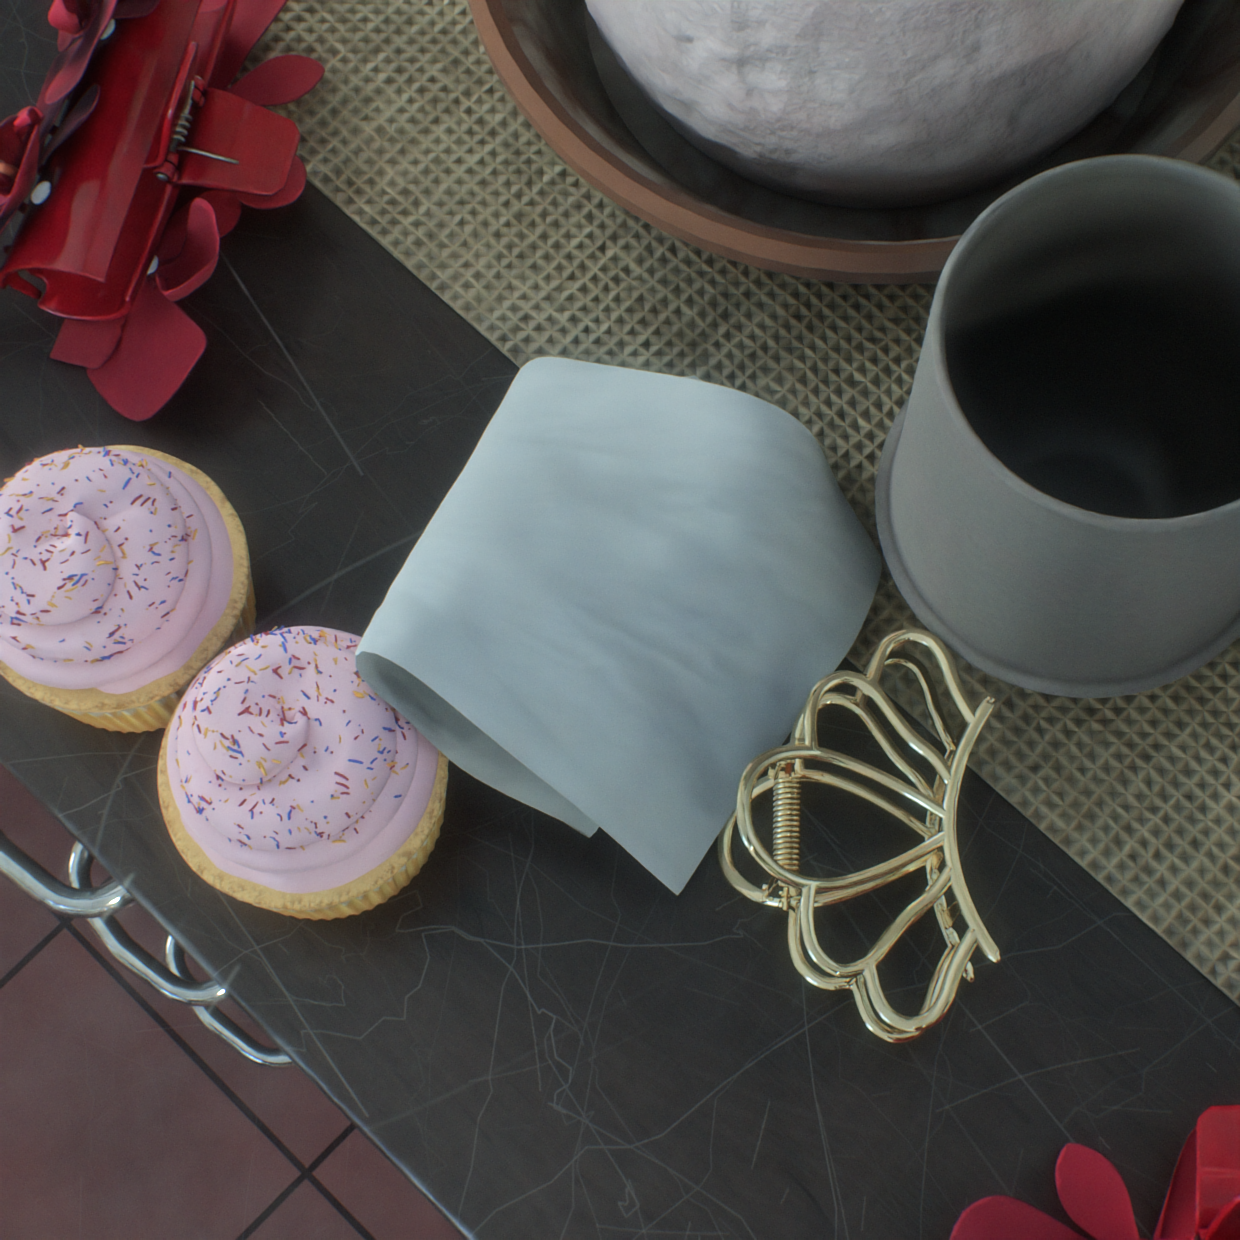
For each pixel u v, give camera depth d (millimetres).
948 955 515
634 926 525
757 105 512
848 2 469
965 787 531
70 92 564
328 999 522
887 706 511
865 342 565
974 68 491
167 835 535
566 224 578
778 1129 509
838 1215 503
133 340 570
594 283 573
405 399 567
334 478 561
